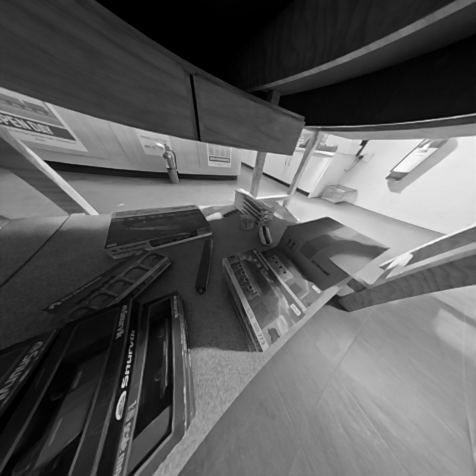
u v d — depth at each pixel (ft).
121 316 0.713
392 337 1.869
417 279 1.366
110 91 0.935
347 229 1.606
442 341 1.979
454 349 1.936
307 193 6.676
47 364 0.589
